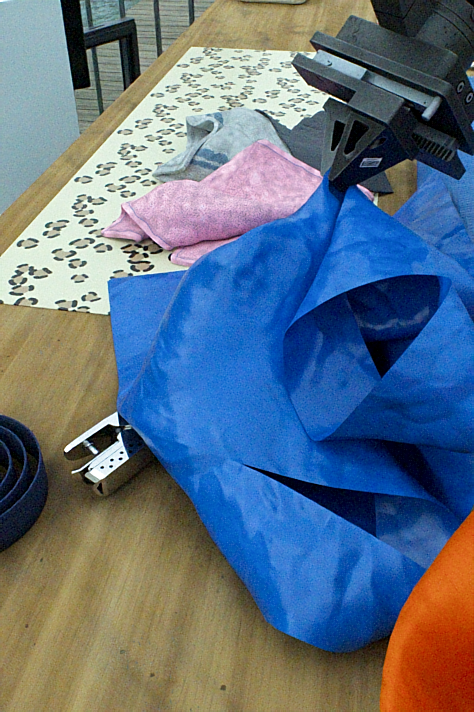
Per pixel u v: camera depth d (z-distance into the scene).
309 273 0.419
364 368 0.414
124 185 0.778
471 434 0.331
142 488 0.433
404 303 0.432
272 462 0.385
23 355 0.540
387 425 0.347
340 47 0.425
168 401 0.404
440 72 0.392
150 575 0.384
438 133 0.431
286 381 0.403
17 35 1.375
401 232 0.401
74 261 0.649
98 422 0.480
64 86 1.479
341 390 0.408
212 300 0.405
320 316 0.417
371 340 0.443
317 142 0.785
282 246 0.412
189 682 0.337
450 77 0.396
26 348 0.546
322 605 0.332
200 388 0.402
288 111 0.963
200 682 0.337
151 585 0.379
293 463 0.386
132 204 0.662
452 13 0.406
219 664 0.344
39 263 0.646
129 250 0.664
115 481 0.423
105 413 0.487
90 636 0.356
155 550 0.397
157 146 0.867
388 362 0.449
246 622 0.362
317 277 0.401
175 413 0.400
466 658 0.258
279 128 0.773
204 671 0.341
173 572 0.386
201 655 0.348
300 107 0.976
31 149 1.506
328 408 0.403
